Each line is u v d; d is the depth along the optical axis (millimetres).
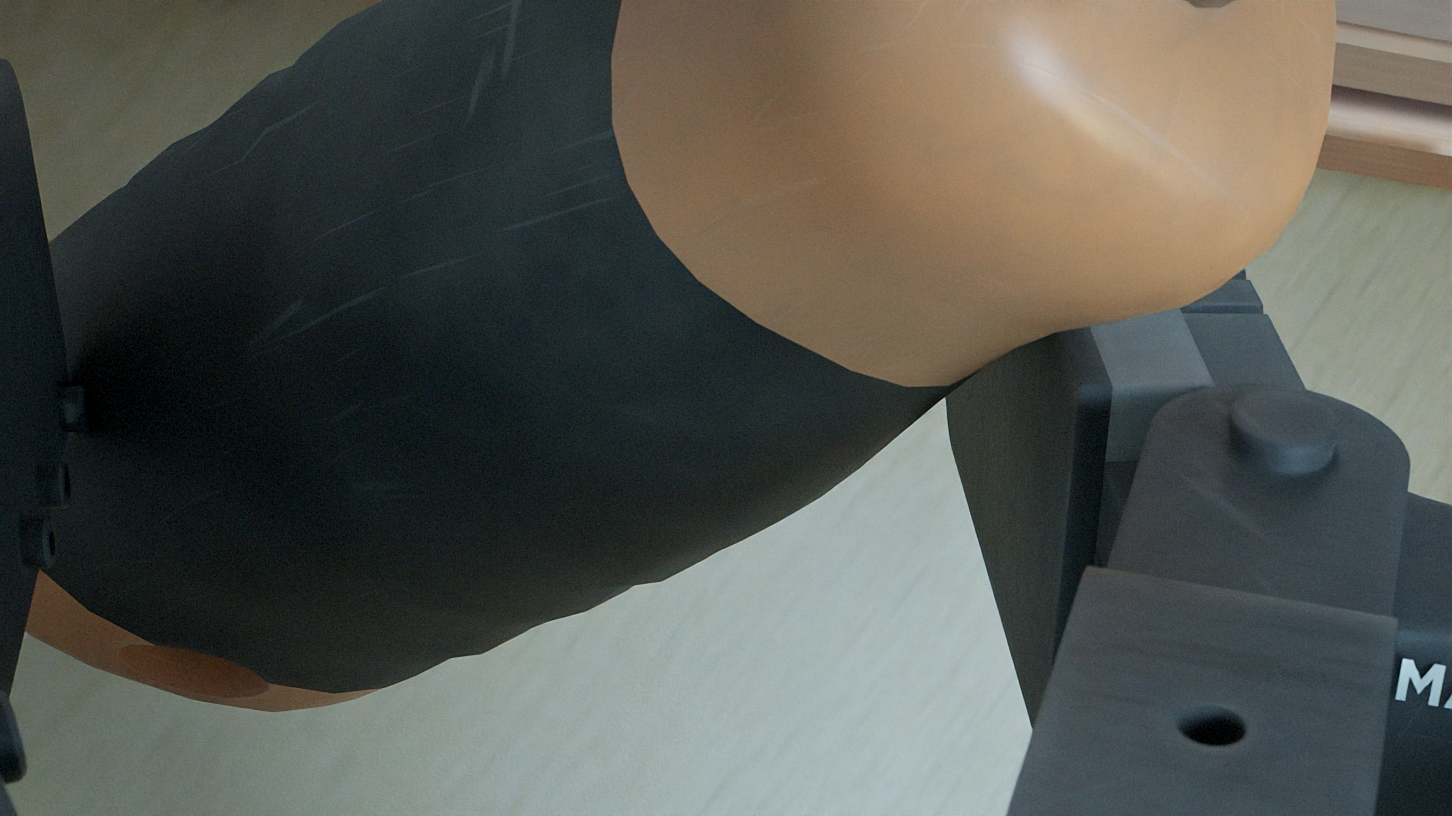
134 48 292
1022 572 138
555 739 314
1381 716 92
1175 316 129
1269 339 137
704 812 321
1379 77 302
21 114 139
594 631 315
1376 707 92
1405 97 312
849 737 328
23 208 138
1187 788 87
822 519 325
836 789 327
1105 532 125
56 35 289
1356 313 351
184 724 298
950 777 333
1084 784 86
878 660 328
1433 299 356
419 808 308
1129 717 90
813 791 326
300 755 303
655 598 317
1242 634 95
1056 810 85
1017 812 85
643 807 318
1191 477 114
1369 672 94
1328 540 111
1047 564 131
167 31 293
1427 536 122
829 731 327
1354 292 351
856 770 328
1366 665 94
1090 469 124
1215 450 116
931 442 329
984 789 335
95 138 291
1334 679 93
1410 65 297
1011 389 139
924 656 331
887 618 329
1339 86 309
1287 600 98
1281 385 133
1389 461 117
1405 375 355
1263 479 115
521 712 312
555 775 314
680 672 319
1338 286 350
